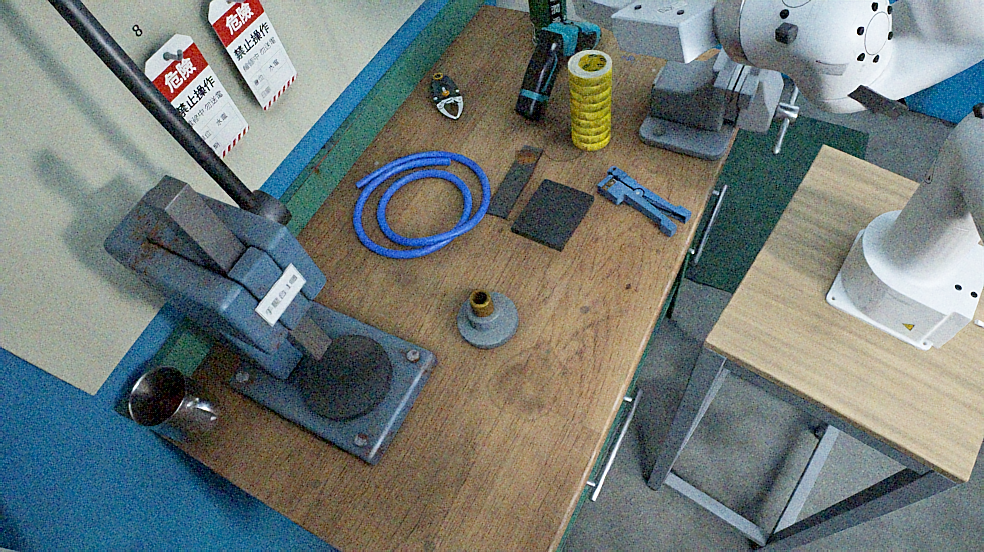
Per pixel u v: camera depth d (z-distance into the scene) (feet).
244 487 2.235
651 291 2.425
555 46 2.820
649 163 2.773
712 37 1.457
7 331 1.729
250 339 1.571
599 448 2.185
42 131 1.629
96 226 1.908
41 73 1.562
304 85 2.558
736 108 2.644
